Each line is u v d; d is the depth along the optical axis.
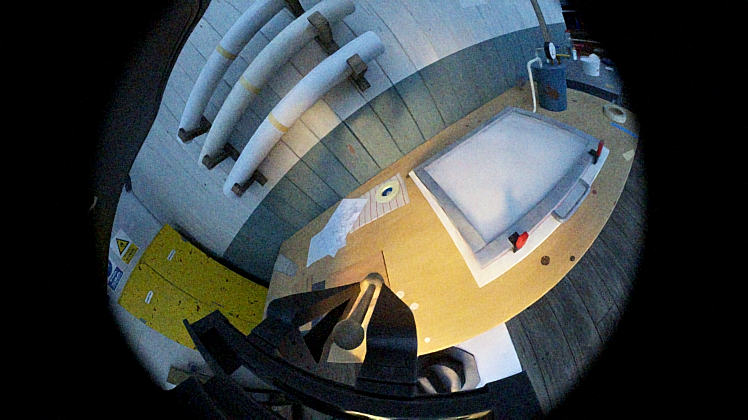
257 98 0.488
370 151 0.728
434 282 0.305
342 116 0.612
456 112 0.637
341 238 0.627
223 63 0.267
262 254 1.121
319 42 0.401
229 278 1.032
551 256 0.157
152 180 0.486
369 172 0.796
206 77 0.260
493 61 0.448
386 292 0.090
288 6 0.225
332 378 0.792
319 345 0.065
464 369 0.202
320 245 0.690
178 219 0.763
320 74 0.374
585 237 0.106
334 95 0.552
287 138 0.629
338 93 0.549
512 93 0.491
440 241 0.363
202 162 0.418
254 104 0.500
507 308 0.170
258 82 0.355
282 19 0.296
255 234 0.967
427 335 0.230
